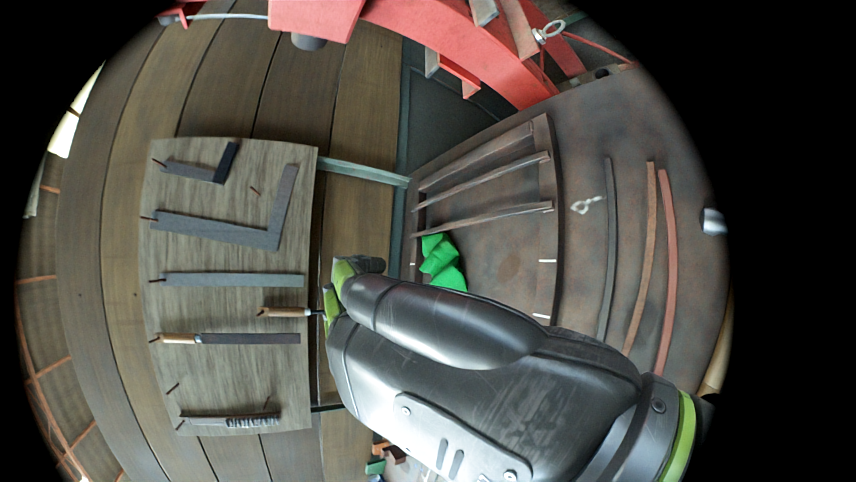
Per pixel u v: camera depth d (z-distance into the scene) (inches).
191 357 14.97
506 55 7.70
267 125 15.34
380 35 16.14
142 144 10.67
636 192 4.41
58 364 35.12
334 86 16.53
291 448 23.03
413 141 22.50
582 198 6.74
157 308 13.11
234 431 17.59
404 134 21.40
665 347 3.62
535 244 9.40
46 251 29.85
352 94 17.46
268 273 16.59
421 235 17.51
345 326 2.90
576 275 7.47
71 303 9.81
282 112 15.49
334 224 20.10
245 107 13.97
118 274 12.35
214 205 13.68
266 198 15.25
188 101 11.40
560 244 7.64
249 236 15.20
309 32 6.10
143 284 12.26
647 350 4.43
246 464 20.91
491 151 10.30
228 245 14.82
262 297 16.76
